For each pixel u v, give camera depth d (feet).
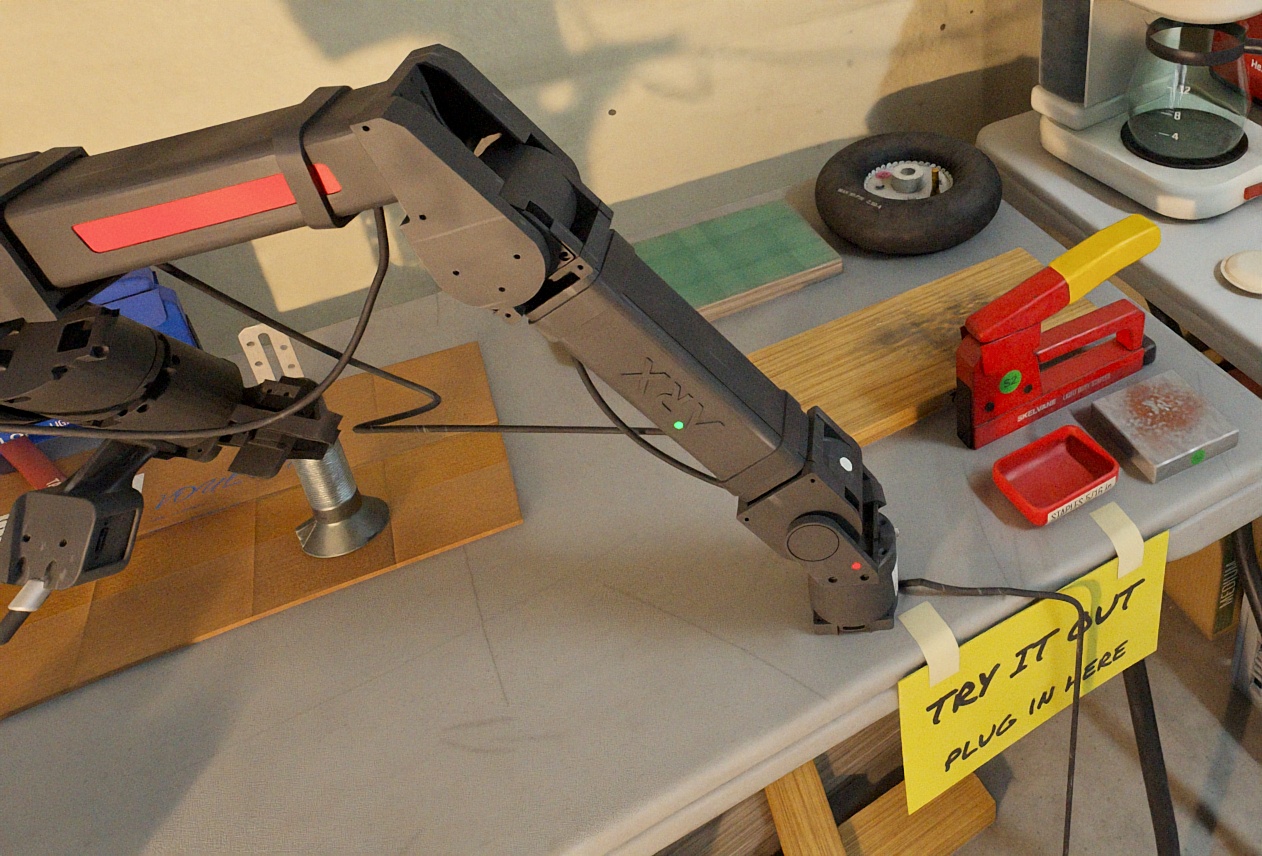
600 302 2.001
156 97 3.149
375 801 2.232
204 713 2.406
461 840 2.163
